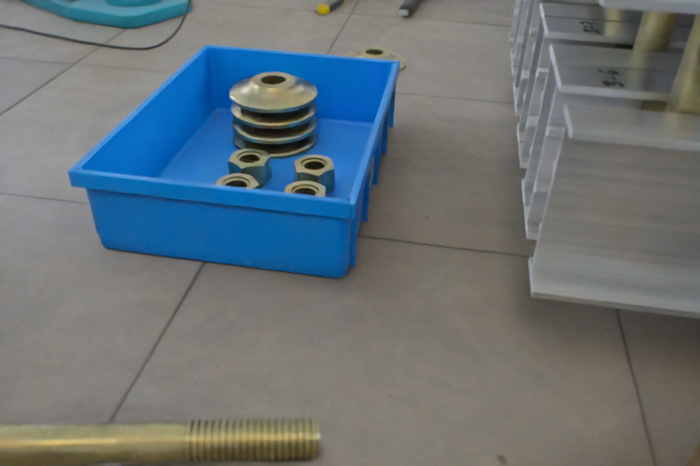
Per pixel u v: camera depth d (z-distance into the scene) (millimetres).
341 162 1037
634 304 625
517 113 990
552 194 609
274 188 966
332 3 1704
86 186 770
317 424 580
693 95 567
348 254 788
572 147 580
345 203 721
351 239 782
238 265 814
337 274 793
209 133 1110
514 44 1190
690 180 578
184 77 1044
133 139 896
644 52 702
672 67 666
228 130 1121
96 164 809
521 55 1035
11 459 548
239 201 744
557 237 635
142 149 925
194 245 805
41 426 561
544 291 637
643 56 691
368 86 1115
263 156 963
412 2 1700
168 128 1003
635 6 476
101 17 1569
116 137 851
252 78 1042
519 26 1171
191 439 563
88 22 1593
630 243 624
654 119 560
